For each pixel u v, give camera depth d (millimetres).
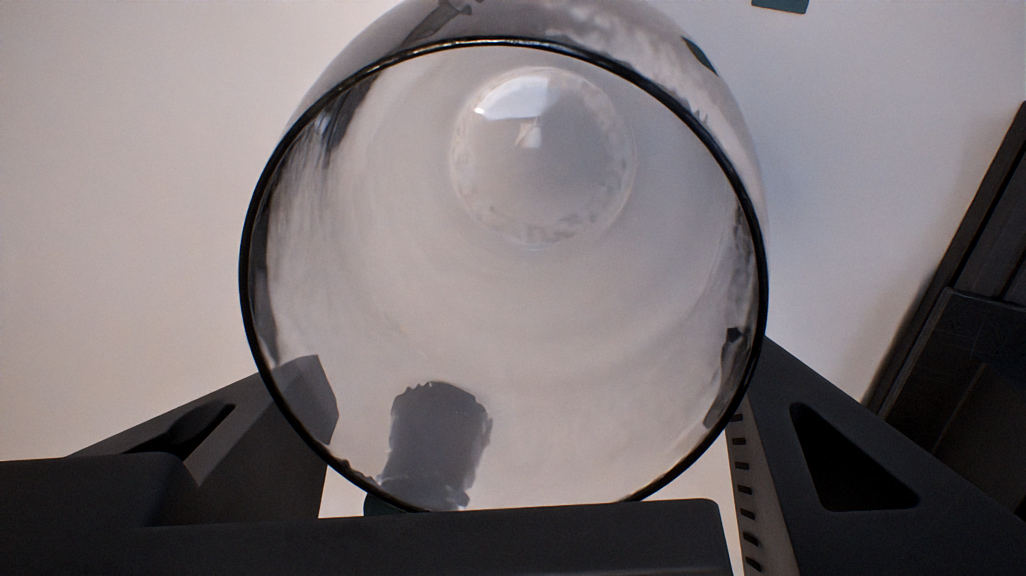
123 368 431
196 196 388
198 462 93
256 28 354
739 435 120
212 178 383
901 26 338
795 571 93
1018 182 337
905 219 373
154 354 426
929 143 358
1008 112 350
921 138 357
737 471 123
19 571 74
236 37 356
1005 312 350
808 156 363
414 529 73
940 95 349
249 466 101
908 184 366
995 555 90
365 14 348
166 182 386
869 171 364
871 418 106
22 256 406
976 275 351
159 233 397
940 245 377
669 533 70
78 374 434
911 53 342
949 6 334
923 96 349
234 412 108
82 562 74
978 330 354
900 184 366
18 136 380
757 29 342
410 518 74
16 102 374
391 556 71
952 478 98
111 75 366
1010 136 350
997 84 346
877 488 103
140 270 406
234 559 72
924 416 374
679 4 340
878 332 397
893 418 375
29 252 405
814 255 382
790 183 369
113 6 353
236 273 404
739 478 122
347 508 461
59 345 427
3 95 372
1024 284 350
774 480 101
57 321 421
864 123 356
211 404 112
